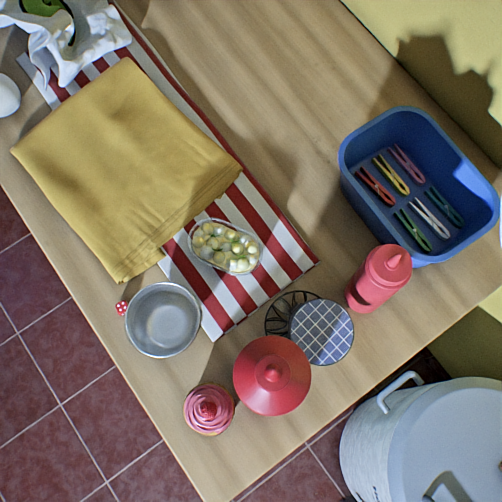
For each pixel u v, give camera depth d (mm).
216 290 773
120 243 786
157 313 746
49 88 864
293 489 1526
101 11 863
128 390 1609
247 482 701
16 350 1646
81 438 1572
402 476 953
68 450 1561
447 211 792
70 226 805
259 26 907
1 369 1630
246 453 711
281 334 756
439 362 1550
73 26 834
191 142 829
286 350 557
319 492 1523
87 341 1652
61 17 802
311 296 771
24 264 1725
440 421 978
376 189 804
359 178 818
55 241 799
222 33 903
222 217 805
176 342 734
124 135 829
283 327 727
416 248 787
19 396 1606
